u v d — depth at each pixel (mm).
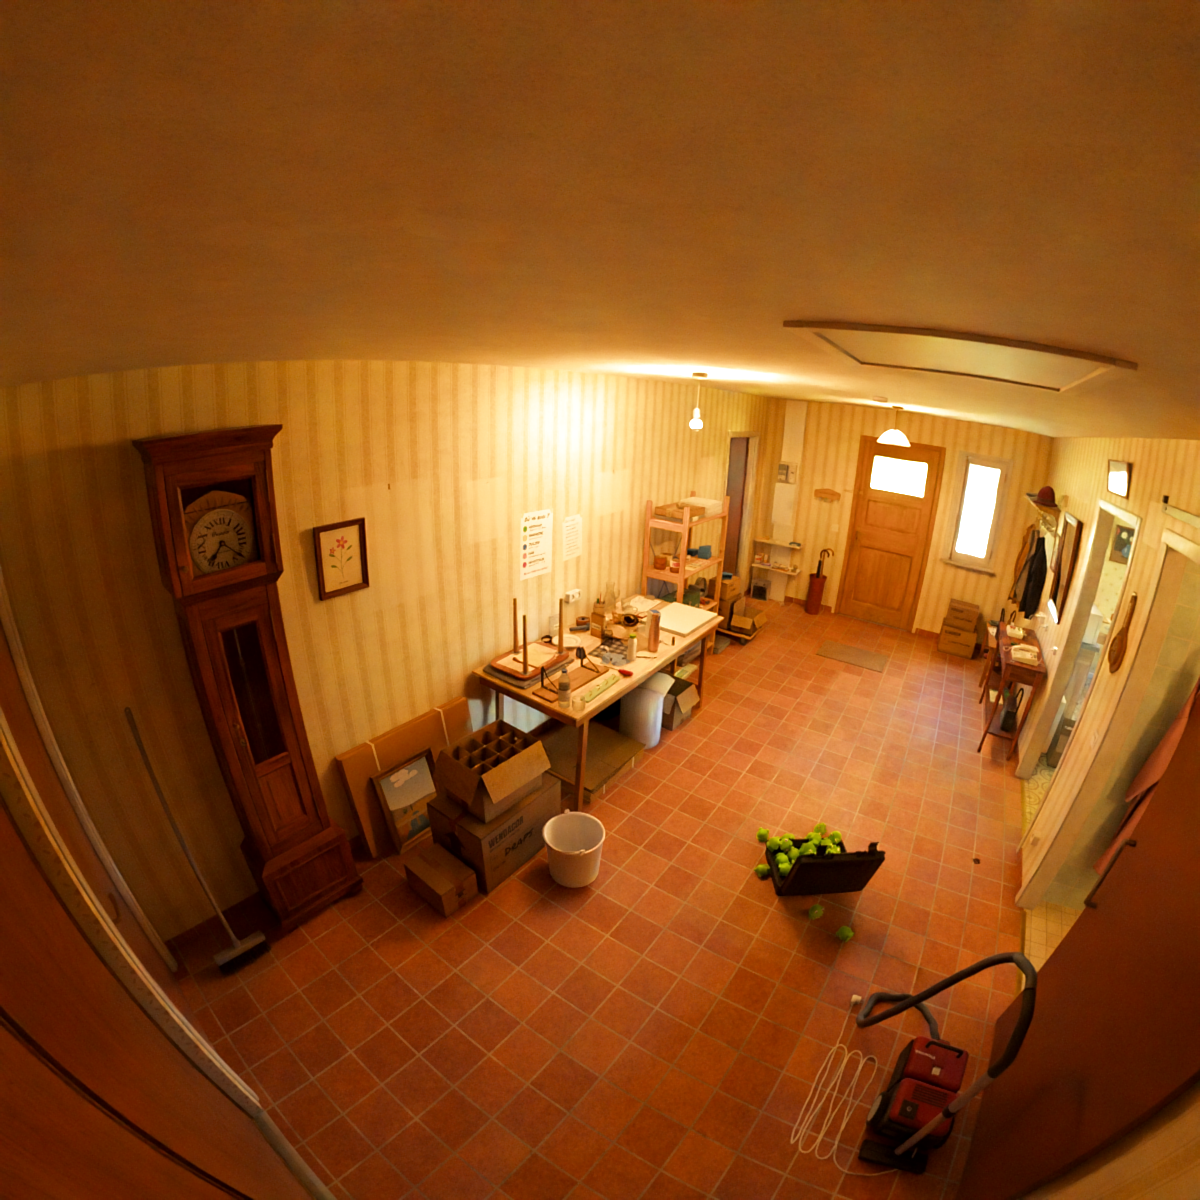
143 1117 445
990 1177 861
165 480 1424
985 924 2172
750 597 6870
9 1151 121
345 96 227
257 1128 1137
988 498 5082
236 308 799
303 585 2212
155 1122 471
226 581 1680
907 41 155
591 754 3519
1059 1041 1043
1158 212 207
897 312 771
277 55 169
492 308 1045
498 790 2420
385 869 2582
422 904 2396
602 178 386
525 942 2245
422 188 394
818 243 503
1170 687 1710
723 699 4474
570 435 3466
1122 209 228
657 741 3831
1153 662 1681
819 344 1197
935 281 554
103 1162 220
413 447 2529
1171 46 79
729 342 1457
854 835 2928
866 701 4447
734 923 2373
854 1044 1687
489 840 2425
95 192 245
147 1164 295
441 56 201
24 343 625
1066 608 3145
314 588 2261
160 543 1505
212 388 1681
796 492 6283
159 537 1498
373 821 2627
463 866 2462
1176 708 1698
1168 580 1588
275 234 458
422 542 2713
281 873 2023
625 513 4205
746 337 1321
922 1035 1664
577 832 2789
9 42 74
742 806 3217
